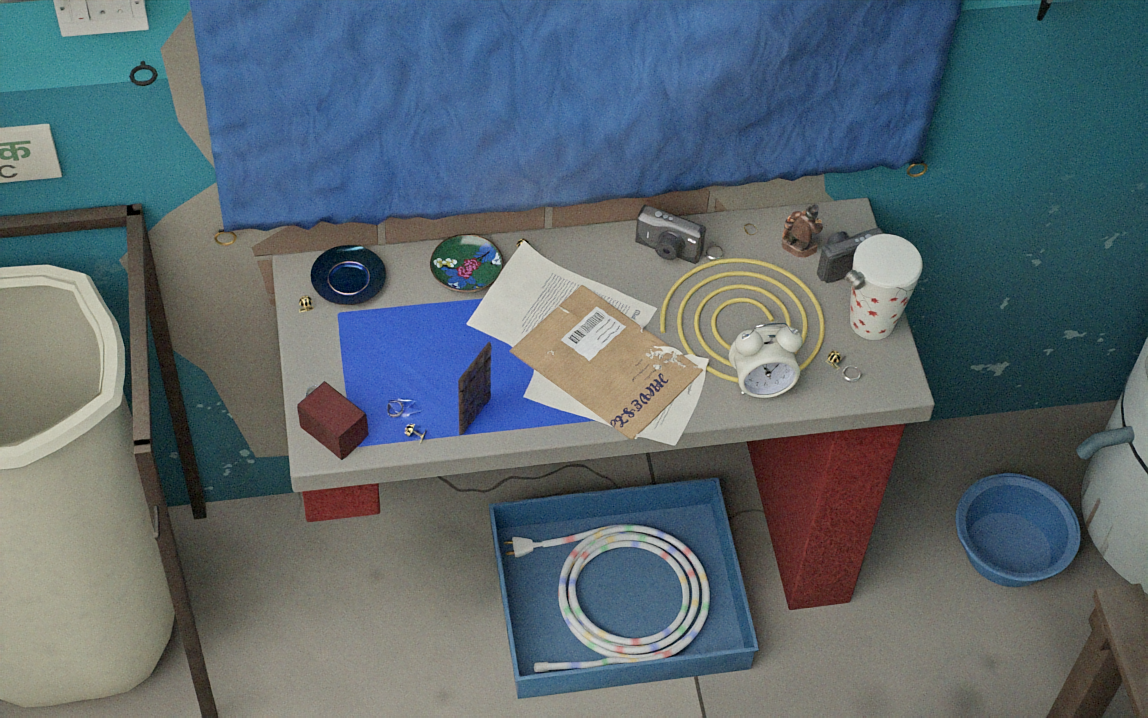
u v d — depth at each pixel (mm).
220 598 3014
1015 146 2720
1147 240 2951
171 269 2641
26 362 2640
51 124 2387
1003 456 3231
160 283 2661
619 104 2444
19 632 2669
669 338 2595
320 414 2438
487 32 2326
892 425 2650
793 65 2449
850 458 2702
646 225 2644
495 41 2341
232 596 3017
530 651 2980
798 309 2632
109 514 2546
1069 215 2869
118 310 2694
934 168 2730
